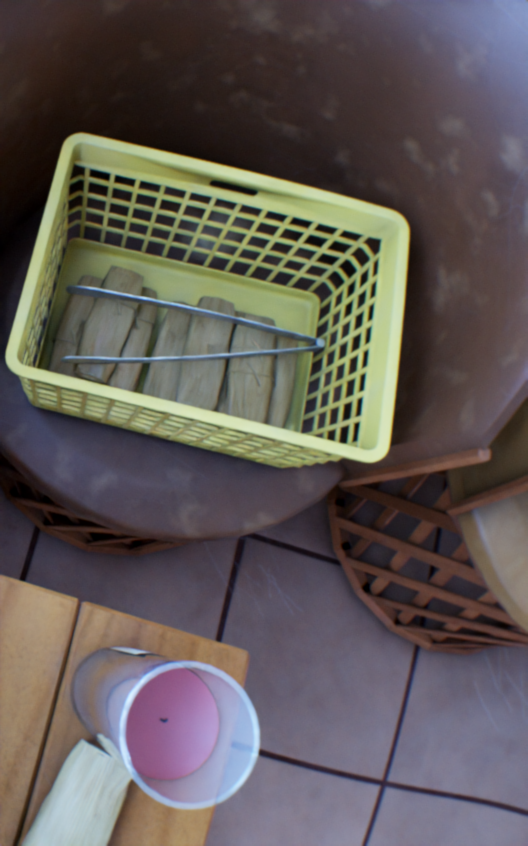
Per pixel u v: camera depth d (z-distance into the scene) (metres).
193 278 0.868
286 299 0.862
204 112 0.822
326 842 1.111
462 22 0.568
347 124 0.752
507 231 0.624
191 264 0.854
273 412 0.799
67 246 0.858
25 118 0.730
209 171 0.715
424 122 0.674
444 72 0.617
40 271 0.700
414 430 0.705
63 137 0.811
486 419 0.611
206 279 0.867
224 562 1.229
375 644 1.196
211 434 0.722
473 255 0.677
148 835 0.487
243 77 0.764
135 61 0.744
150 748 0.363
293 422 0.821
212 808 0.492
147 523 0.808
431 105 0.654
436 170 0.695
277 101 0.778
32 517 1.220
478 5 0.547
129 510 0.808
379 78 0.680
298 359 0.843
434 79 0.632
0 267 0.881
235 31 0.708
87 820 0.466
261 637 1.198
